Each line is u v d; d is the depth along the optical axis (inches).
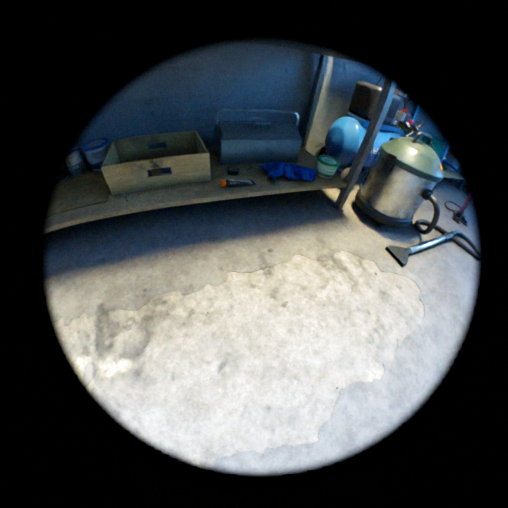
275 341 22.63
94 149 27.65
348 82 41.27
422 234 41.03
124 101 29.77
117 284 24.57
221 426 16.51
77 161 28.44
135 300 23.54
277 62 33.94
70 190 26.80
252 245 32.20
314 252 32.85
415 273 32.59
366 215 42.47
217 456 14.66
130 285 24.78
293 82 38.19
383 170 32.71
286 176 34.46
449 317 27.10
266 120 43.16
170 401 17.27
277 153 38.19
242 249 31.35
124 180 26.17
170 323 22.42
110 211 24.65
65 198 25.40
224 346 21.58
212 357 20.64
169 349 20.52
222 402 17.92
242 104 38.68
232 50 29.73
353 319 25.58
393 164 31.38
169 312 23.26
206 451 14.84
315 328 24.21
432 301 28.90
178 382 18.52
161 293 24.69
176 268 27.49
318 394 19.29
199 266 28.20
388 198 34.73
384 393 19.60
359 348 23.04
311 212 40.38
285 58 33.64
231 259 29.74
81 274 24.62
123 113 31.40
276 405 18.28
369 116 37.79
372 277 30.83
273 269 29.56
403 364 21.94
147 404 16.70
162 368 19.15
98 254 27.22
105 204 25.50
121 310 22.47
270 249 32.09
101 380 17.10
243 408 17.79
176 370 19.25
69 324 20.00
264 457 15.02
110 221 32.00
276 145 36.79
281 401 18.57
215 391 18.50
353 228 38.63
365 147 31.75
